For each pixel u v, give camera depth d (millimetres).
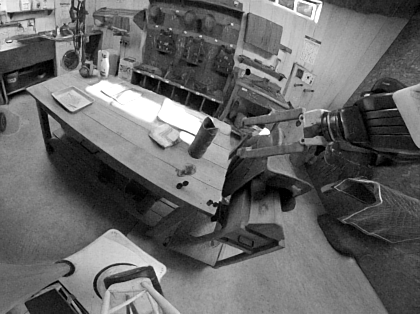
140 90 1289
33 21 2802
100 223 949
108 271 268
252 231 205
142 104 1105
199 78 2200
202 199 441
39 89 1267
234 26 1530
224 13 1591
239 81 1390
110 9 3002
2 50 2030
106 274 245
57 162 1505
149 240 766
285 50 936
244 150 325
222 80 1916
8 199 1059
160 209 847
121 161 678
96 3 3216
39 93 1210
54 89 1274
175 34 2279
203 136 594
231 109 1786
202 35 1948
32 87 1294
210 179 519
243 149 328
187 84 2148
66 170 1424
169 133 792
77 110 1007
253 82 1333
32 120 2084
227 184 567
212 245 462
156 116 979
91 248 411
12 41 2488
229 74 1740
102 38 3439
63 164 1488
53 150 1612
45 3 2674
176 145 745
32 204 1061
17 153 1557
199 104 2310
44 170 1403
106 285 167
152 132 811
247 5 1273
